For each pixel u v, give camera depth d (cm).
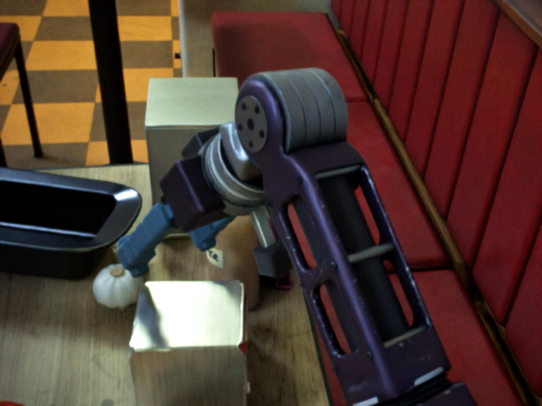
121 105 218.5
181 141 87.5
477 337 127.1
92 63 307.8
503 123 125.2
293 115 47.9
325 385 77.4
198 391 65.8
